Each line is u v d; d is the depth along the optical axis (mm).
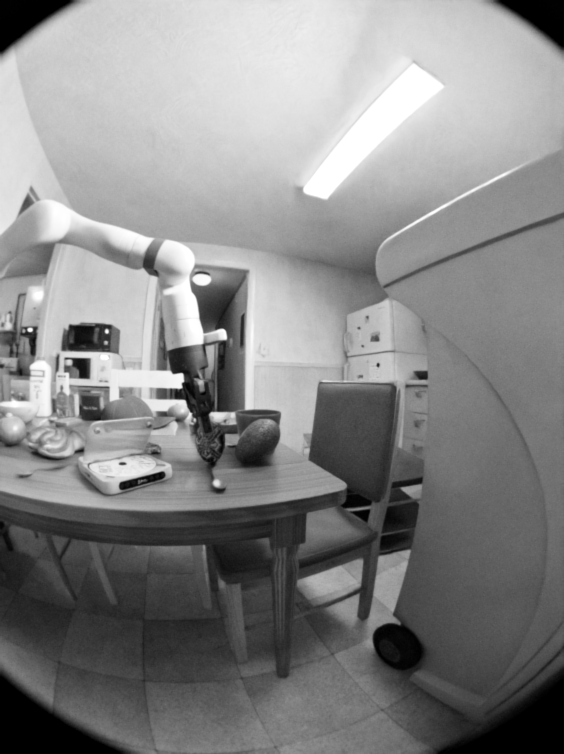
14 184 609
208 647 481
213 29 359
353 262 2867
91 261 1999
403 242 546
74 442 419
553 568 160
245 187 1593
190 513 290
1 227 649
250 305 2570
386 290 633
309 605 574
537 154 669
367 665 394
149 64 473
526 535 250
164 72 552
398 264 568
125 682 213
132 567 837
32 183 771
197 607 683
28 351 2341
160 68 519
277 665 380
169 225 2008
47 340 1460
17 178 609
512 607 199
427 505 486
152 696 197
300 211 1913
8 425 335
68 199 1285
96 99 558
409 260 534
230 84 712
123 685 196
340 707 229
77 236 376
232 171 1409
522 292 303
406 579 482
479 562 320
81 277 1950
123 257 403
